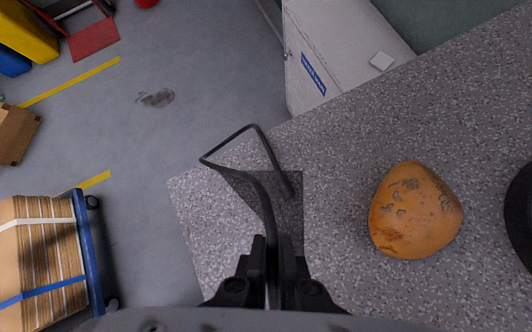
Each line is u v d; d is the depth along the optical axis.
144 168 1.338
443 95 0.256
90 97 1.549
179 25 1.575
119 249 1.237
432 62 0.268
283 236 0.121
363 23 0.580
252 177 0.161
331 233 0.240
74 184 1.394
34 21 1.606
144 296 1.151
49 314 0.875
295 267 0.090
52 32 1.624
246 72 1.383
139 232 1.242
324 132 0.269
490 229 0.217
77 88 1.589
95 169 1.395
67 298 0.952
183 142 1.336
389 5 0.548
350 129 0.264
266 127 1.268
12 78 1.712
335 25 0.593
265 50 1.399
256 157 0.276
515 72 0.249
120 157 1.386
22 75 1.705
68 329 1.006
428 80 0.263
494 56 0.257
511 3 0.355
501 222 0.218
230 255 0.252
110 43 1.635
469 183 0.230
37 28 1.598
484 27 0.267
